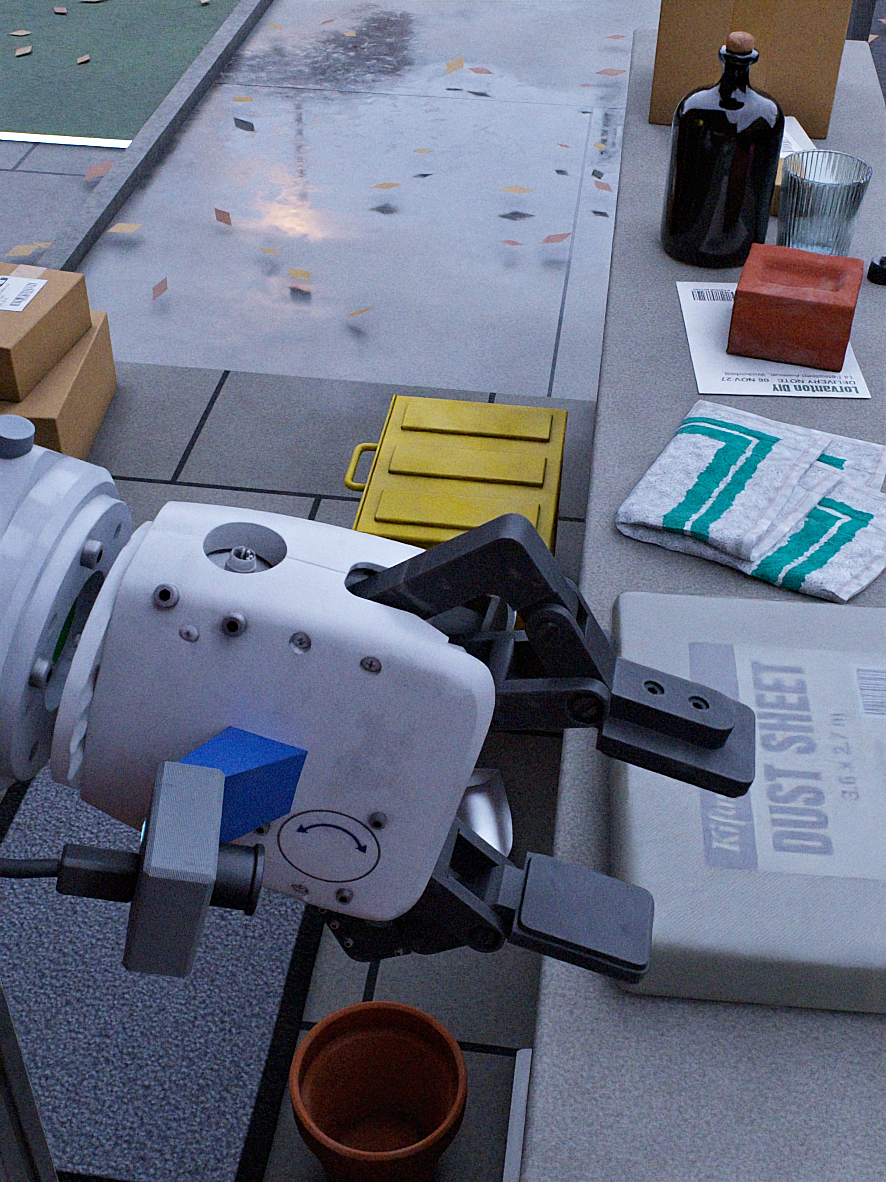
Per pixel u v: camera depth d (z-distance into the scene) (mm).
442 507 1713
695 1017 769
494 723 366
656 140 1701
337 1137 1347
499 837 1642
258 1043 1427
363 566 373
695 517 1079
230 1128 1356
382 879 393
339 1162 1211
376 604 359
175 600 353
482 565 350
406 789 373
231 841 393
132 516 2122
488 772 1697
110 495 400
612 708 364
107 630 361
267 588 357
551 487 1758
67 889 339
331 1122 1332
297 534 375
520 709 362
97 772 387
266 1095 1383
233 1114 1367
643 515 1083
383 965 1513
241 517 378
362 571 378
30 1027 1438
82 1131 1352
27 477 360
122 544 412
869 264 1457
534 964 1517
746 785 360
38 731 387
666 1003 775
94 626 359
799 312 1266
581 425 2328
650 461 1178
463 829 421
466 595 356
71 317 2204
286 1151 1350
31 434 360
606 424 1220
